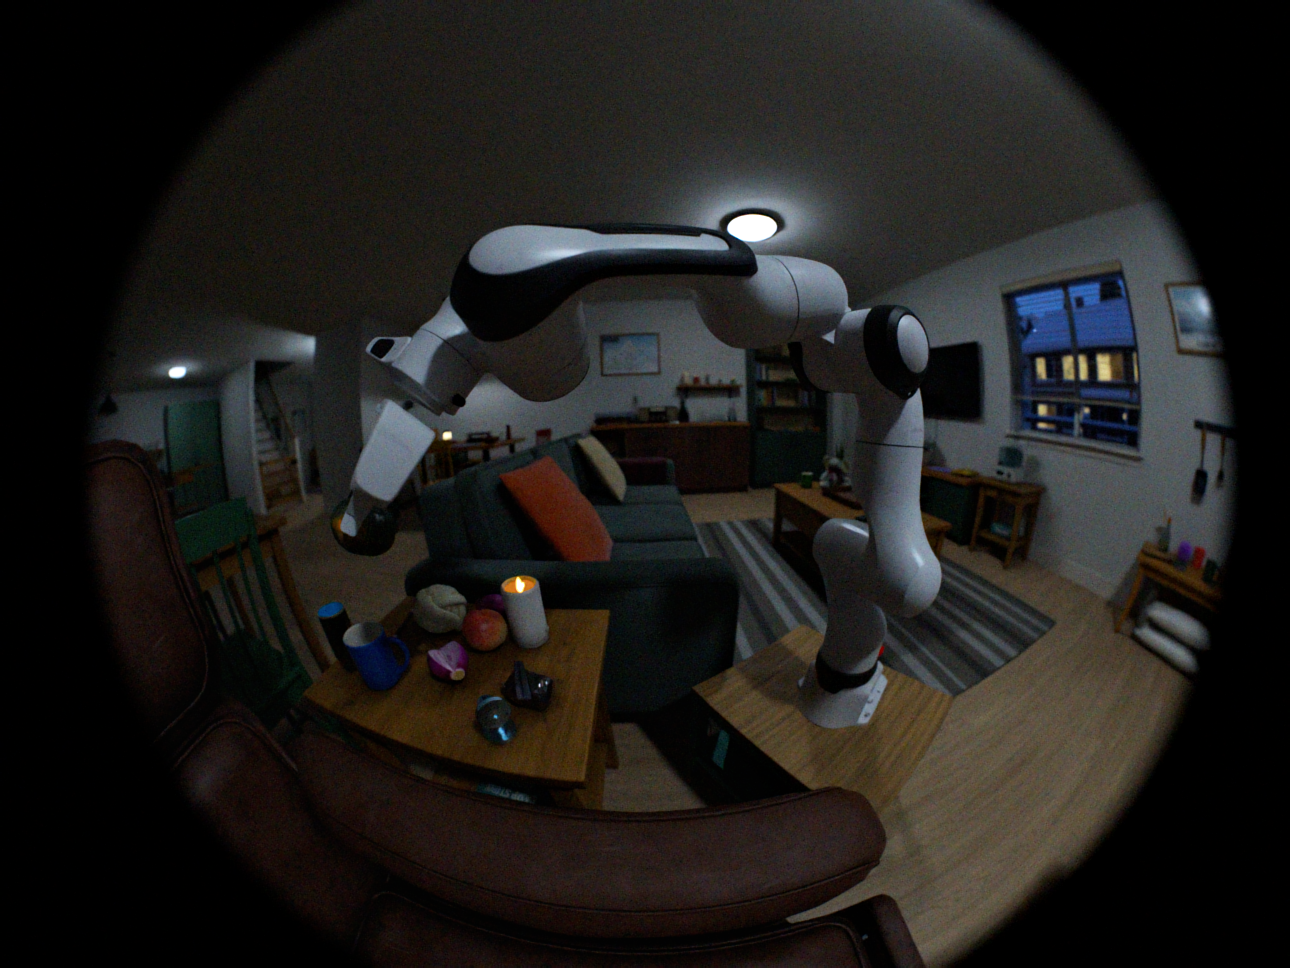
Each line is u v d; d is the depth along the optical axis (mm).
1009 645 793
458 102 611
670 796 608
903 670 922
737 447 3768
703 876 133
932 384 2416
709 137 1099
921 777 467
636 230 212
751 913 96
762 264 278
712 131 1049
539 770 276
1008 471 1463
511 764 277
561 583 710
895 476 383
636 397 4099
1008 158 455
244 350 1817
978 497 1806
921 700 447
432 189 1169
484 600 572
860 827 149
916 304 2467
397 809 142
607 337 3955
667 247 218
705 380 4118
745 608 1544
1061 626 698
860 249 2103
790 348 430
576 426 4153
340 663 358
